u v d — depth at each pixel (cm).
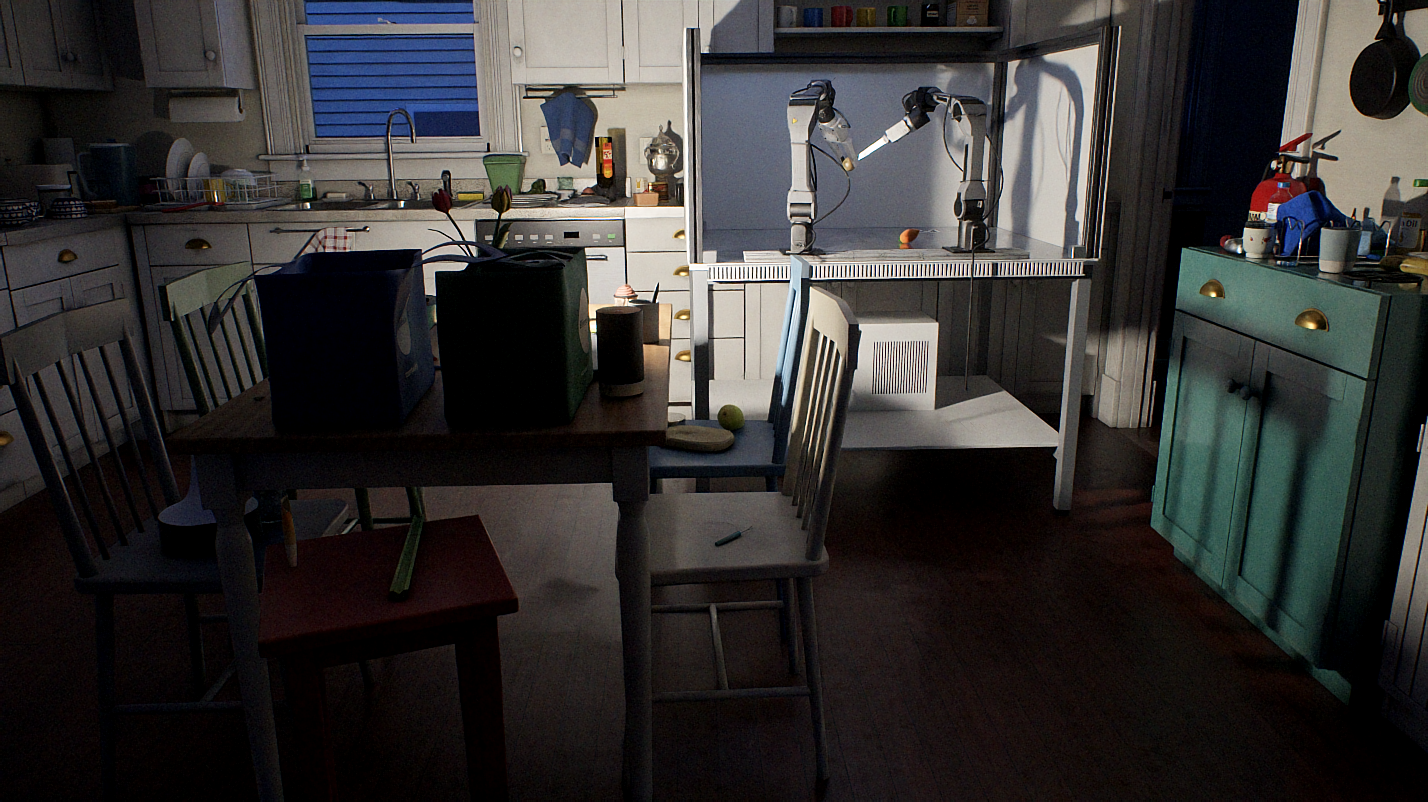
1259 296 230.8
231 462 161.2
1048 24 411.2
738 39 408.8
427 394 182.7
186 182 417.8
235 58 415.9
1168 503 278.1
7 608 263.7
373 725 210.7
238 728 209.9
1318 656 211.1
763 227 391.2
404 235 397.2
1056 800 185.3
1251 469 235.3
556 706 217.1
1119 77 403.7
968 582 274.2
